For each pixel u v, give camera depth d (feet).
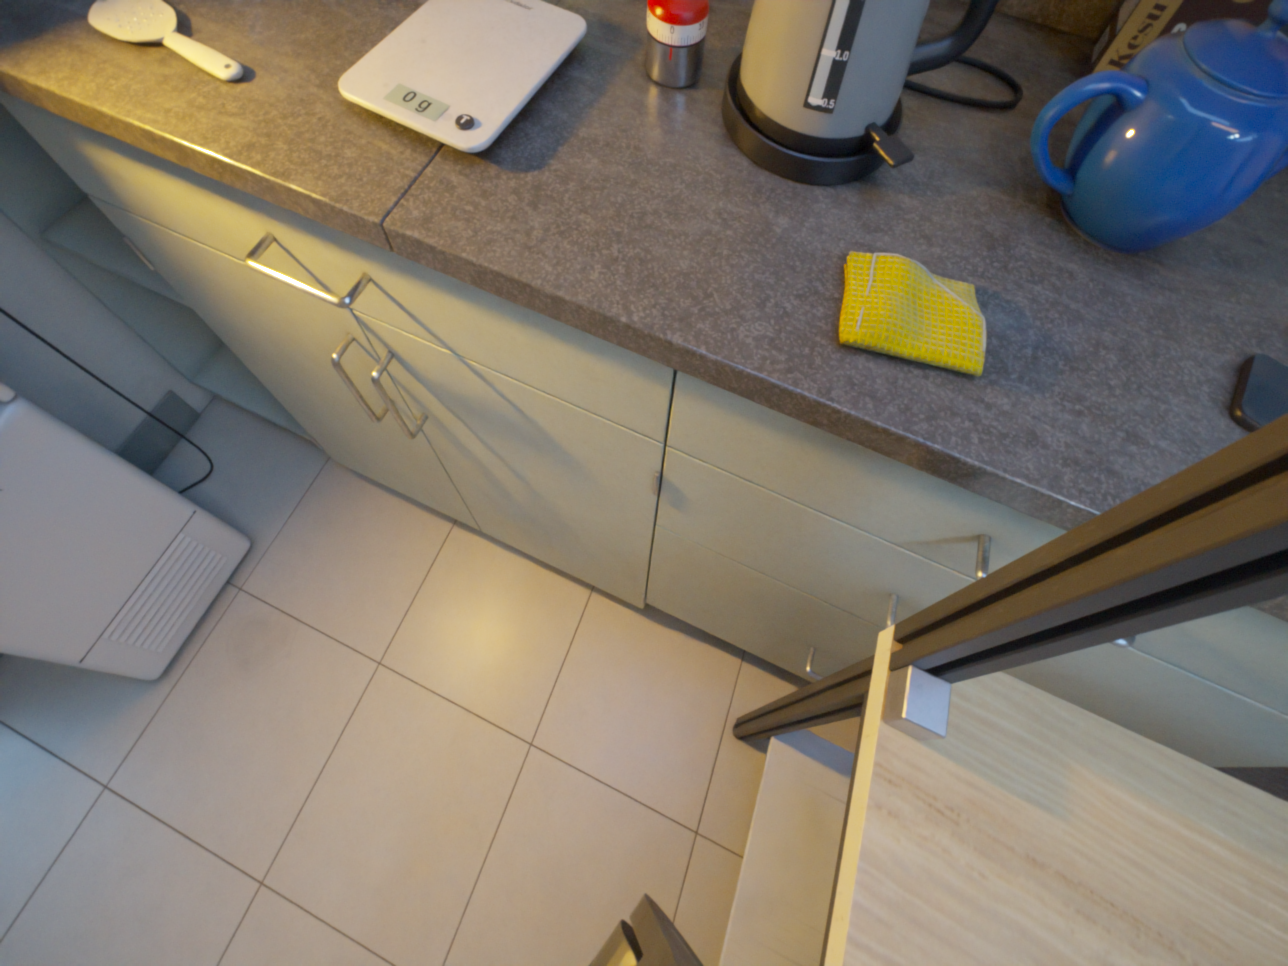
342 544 4.124
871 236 1.490
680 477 1.979
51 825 3.314
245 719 3.605
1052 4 1.934
